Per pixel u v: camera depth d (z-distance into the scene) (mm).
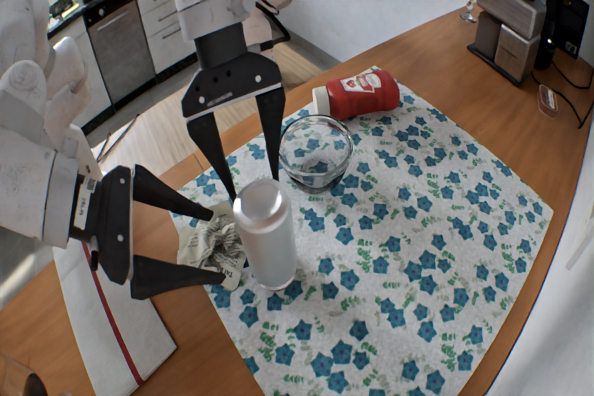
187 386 352
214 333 396
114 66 2138
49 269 452
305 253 457
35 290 422
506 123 605
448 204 489
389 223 476
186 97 315
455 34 850
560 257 358
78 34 1772
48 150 219
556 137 575
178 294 430
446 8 1397
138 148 928
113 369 348
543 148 556
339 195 515
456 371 338
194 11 268
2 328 361
